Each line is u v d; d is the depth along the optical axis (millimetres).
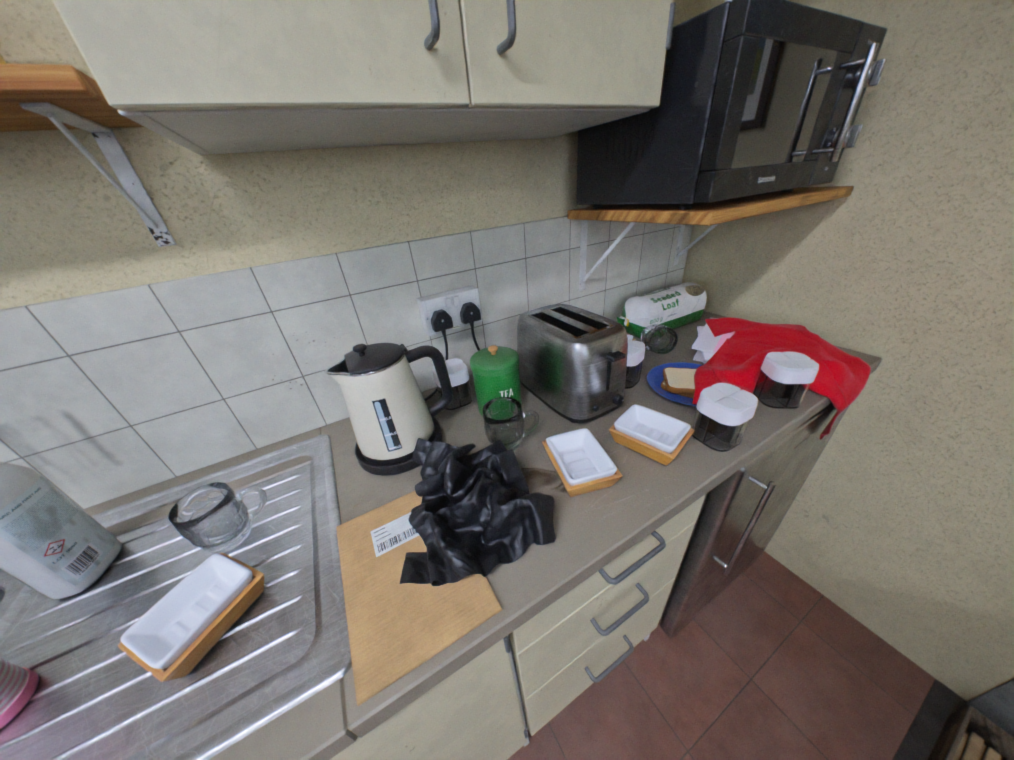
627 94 498
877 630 1041
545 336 679
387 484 606
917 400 801
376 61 344
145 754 320
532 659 580
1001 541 751
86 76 339
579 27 425
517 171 770
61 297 504
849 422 936
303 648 394
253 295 610
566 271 943
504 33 388
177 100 290
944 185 666
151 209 508
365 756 430
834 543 1073
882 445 888
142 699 363
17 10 387
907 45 648
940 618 893
